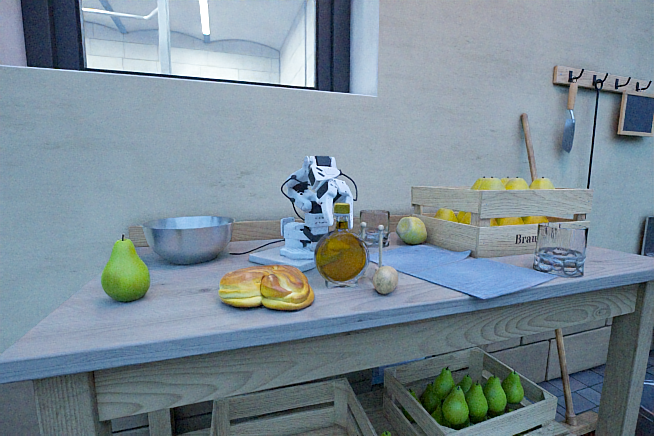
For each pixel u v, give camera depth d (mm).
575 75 1345
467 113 1219
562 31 1313
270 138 1002
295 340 496
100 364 373
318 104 1035
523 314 647
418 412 872
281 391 936
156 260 755
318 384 965
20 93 793
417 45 1116
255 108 976
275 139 1007
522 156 1334
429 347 582
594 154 1471
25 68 789
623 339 796
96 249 893
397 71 1106
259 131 989
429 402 1023
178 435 971
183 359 446
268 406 932
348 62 1291
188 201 952
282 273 520
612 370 821
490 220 784
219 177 971
